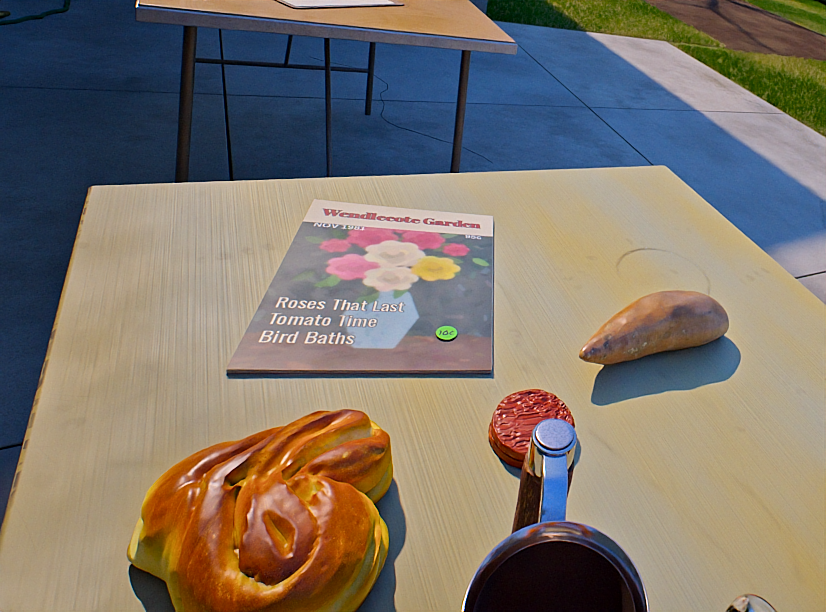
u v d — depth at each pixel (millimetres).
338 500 385
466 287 679
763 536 505
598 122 3593
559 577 315
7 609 337
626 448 547
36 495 390
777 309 816
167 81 2632
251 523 361
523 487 347
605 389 605
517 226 828
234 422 470
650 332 641
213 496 372
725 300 802
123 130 2215
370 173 2408
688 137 3776
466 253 735
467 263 718
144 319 533
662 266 836
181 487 376
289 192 758
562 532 308
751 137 4111
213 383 495
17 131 2043
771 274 895
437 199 835
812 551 504
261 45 3267
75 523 383
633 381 625
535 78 4008
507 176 948
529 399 545
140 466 423
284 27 1367
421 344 586
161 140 2223
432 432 509
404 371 554
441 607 395
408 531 433
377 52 3649
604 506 491
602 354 605
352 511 385
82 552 370
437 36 1570
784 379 691
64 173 1918
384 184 833
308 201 752
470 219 804
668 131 3777
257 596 337
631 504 499
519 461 498
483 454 504
